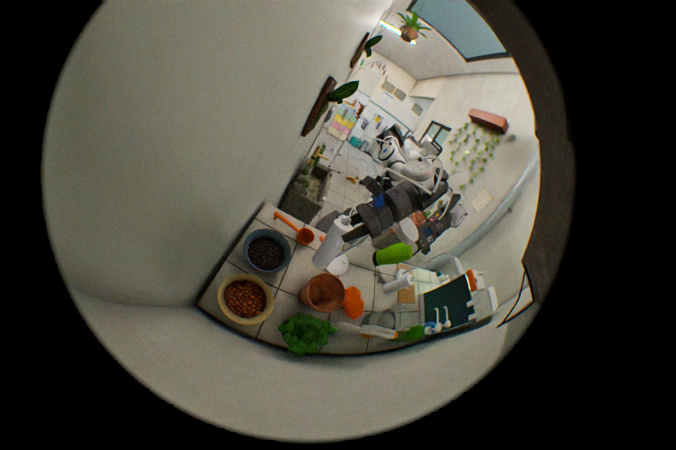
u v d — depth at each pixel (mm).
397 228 318
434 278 543
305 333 175
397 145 596
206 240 204
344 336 197
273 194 762
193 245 161
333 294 331
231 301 232
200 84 75
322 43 220
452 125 1293
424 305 346
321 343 158
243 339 156
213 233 227
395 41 1724
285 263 371
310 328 194
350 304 315
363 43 593
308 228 526
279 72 173
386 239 1504
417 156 618
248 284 294
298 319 215
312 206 1246
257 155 283
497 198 429
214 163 153
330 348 202
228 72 94
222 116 125
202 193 151
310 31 153
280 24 97
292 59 177
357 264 511
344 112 2410
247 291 275
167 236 97
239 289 277
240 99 137
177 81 53
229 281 266
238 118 156
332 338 235
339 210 1907
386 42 1988
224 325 188
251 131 207
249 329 199
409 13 730
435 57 1279
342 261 481
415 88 2865
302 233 534
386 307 360
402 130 3830
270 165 419
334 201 2008
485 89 588
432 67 1652
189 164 109
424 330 156
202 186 146
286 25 105
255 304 256
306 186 1206
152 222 72
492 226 401
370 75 3310
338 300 297
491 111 551
